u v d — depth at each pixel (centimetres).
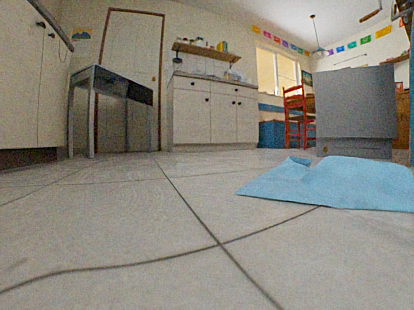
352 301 7.2
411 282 8.1
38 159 72.8
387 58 202.9
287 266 11.6
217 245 15.3
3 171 47.2
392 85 65.0
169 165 74.7
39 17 59.6
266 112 291.2
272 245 14.8
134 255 13.1
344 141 89.6
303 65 341.6
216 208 25.0
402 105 171.2
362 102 76.3
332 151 94.6
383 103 68.8
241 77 234.5
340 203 22.7
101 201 26.2
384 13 190.1
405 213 16.2
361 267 9.5
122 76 132.6
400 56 179.1
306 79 344.1
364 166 28.7
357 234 14.0
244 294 9.2
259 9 225.6
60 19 144.2
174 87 167.5
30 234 13.1
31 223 15.1
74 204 23.3
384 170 25.3
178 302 8.5
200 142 182.8
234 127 201.6
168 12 206.1
